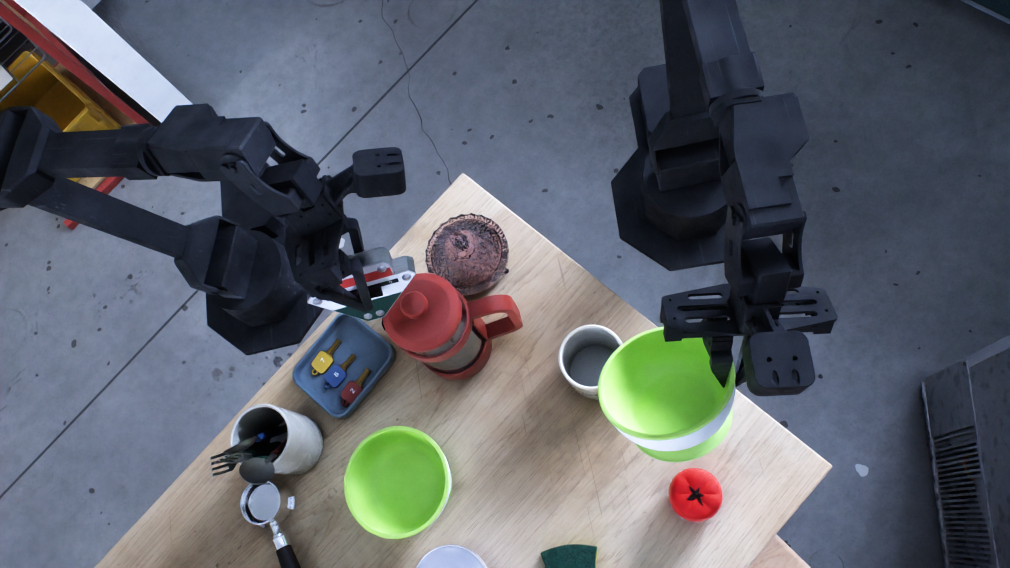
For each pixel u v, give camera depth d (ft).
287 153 2.229
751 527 2.910
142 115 7.381
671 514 2.985
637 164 3.442
